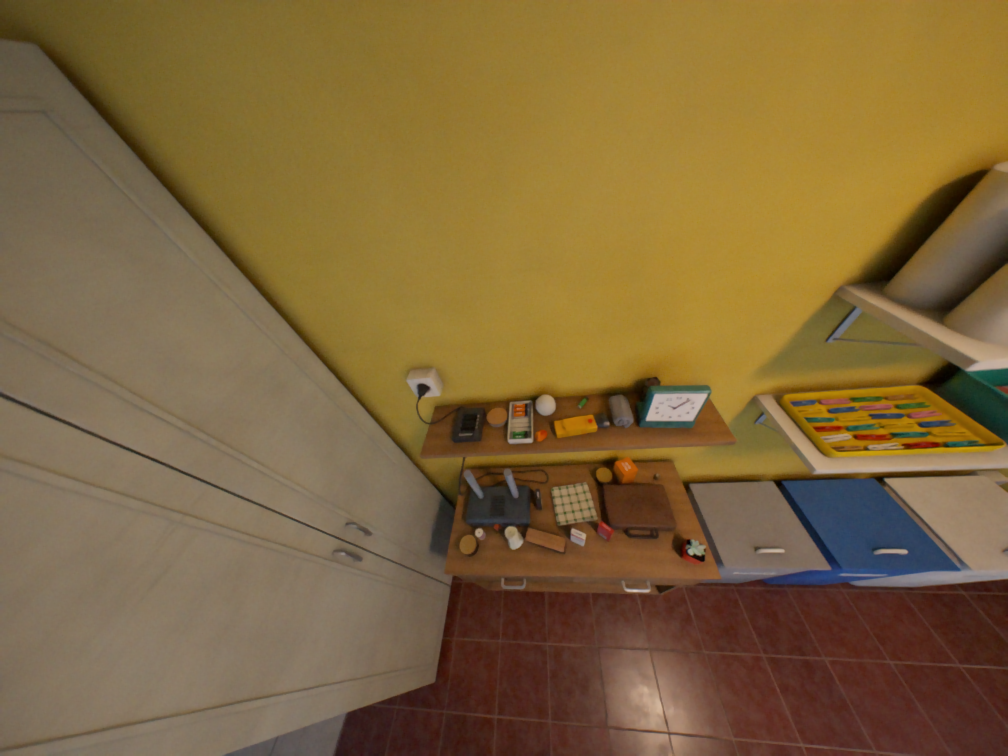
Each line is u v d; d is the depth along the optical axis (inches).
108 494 15.05
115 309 15.85
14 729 12.10
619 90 14.97
